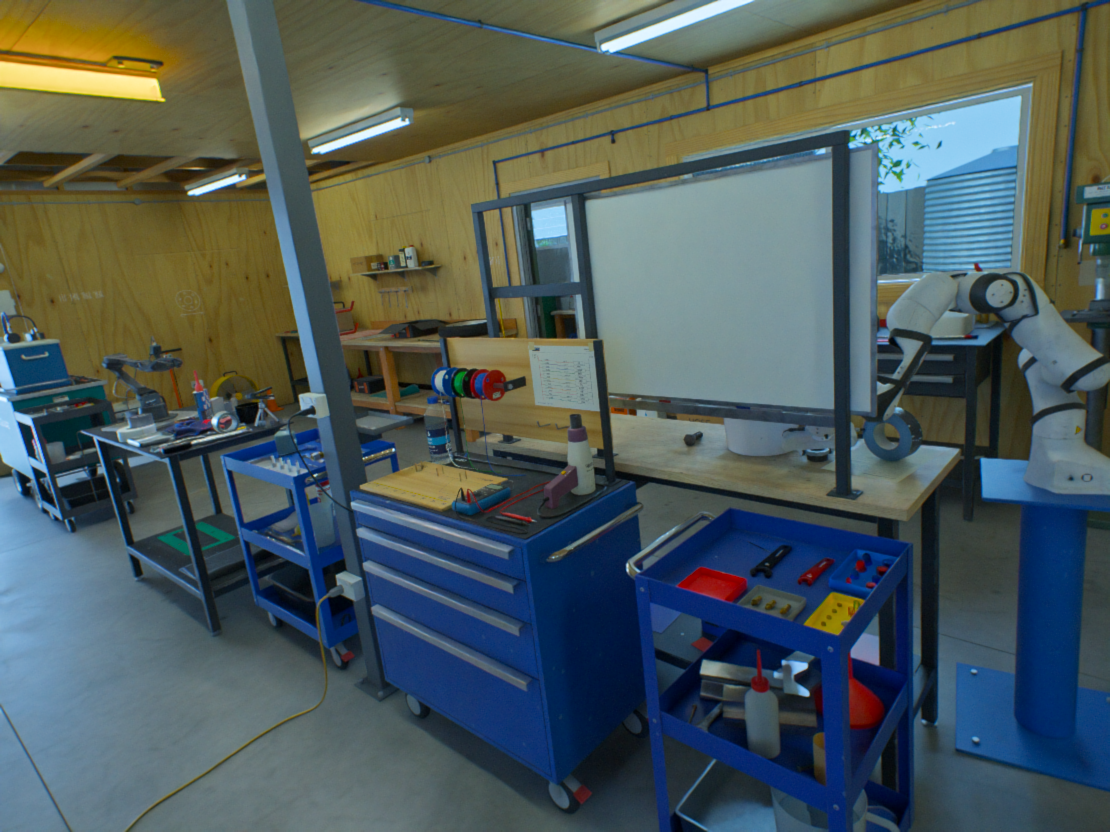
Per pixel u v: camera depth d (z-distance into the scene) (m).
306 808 2.110
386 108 4.519
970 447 3.371
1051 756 1.988
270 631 3.173
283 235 2.252
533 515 1.869
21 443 5.182
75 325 7.023
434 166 6.440
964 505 3.457
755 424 2.047
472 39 3.292
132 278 7.357
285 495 5.109
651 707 1.587
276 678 2.799
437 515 1.962
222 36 2.916
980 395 3.867
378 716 2.487
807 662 1.550
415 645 2.228
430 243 6.765
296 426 7.404
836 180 1.538
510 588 1.757
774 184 1.663
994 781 1.936
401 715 2.476
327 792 2.162
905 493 1.693
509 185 5.834
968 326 3.472
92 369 7.156
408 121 4.598
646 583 1.499
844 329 1.607
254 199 8.210
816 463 1.964
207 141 4.983
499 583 1.784
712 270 1.829
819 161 1.581
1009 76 3.431
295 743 2.402
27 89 2.929
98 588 3.876
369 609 2.543
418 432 6.533
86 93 3.066
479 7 2.885
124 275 7.301
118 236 7.238
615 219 1.998
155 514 5.028
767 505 3.926
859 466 1.903
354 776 2.213
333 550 2.716
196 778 2.290
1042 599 1.966
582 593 1.897
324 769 2.261
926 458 1.908
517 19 3.084
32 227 6.722
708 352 1.900
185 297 7.746
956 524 3.452
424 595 2.058
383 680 2.616
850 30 3.836
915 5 3.614
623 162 5.039
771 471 1.940
